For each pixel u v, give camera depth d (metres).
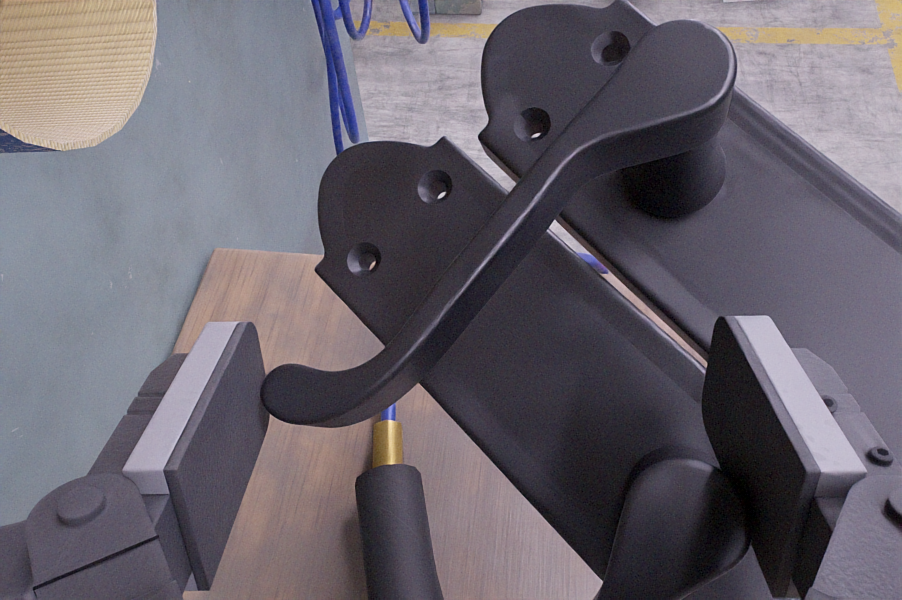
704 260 0.162
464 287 0.123
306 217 0.716
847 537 0.080
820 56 1.831
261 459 0.422
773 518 0.100
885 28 1.869
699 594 0.151
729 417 0.117
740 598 0.149
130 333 0.430
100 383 0.405
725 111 0.125
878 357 0.151
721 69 0.119
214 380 0.110
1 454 0.336
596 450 0.161
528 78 0.180
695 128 0.123
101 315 0.401
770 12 1.939
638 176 0.158
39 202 0.347
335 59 0.540
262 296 0.487
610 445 0.160
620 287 0.470
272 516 0.403
